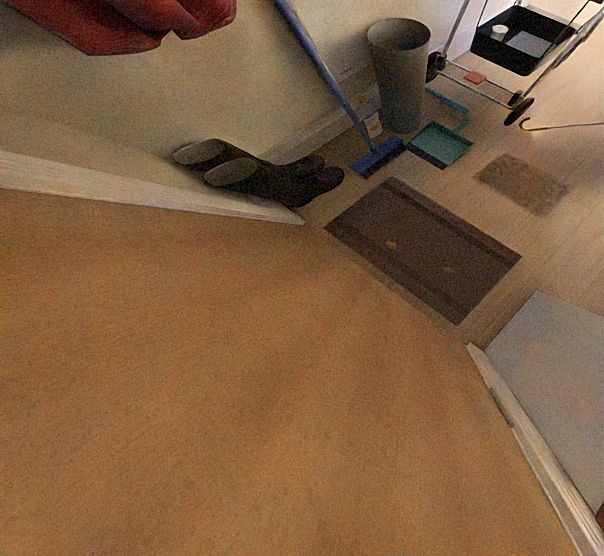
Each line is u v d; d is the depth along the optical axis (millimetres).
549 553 219
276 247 486
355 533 145
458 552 171
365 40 612
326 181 838
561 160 950
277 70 582
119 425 125
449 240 819
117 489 107
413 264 787
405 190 879
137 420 131
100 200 280
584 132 1003
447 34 965
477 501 222
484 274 777
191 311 218
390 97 736
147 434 129
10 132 292
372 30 583
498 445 329
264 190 606
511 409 436
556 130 1004
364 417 230
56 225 212
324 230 829
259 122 669
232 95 554
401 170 920
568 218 862
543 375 494
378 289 672
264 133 714
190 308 220
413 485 197
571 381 442
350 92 836
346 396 240
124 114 442
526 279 782
